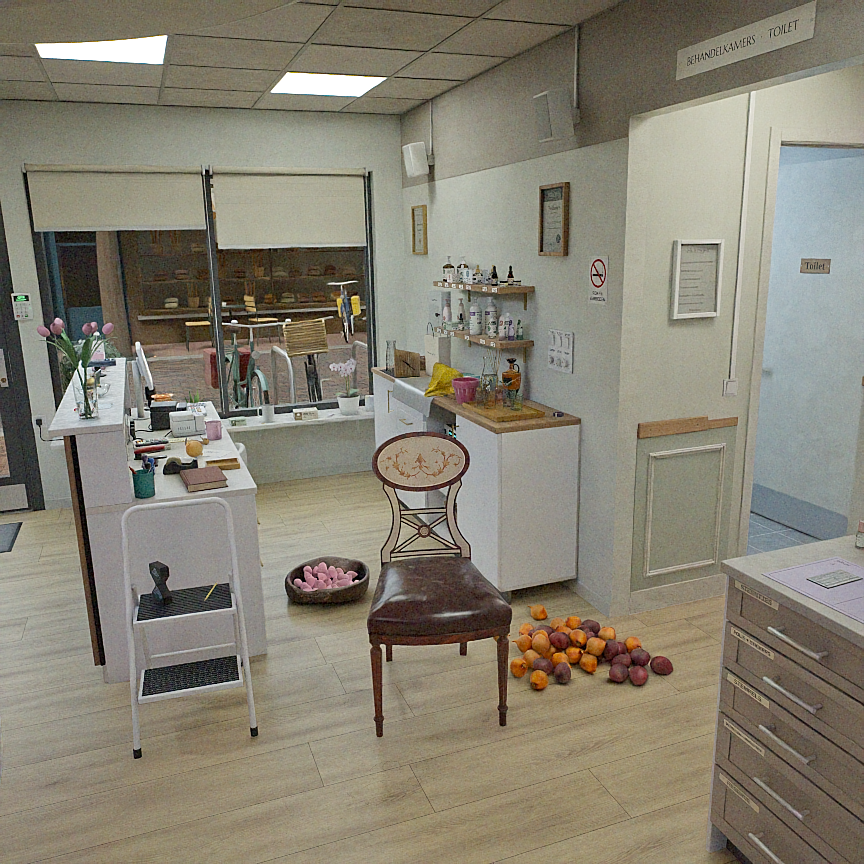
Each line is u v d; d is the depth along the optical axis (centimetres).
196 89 453.9
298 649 339.5
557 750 268.3
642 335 333.9
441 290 515.5
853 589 183.1
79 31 268.6
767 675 192.7
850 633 165.2
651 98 295.2
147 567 310.1
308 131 538.6
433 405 447.1
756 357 357.2
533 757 264.9
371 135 554.4
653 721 283.3
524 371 417.8
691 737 273.8
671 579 369.3
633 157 313.8
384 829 233.6
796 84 334.0
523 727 281.5
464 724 284.0
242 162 527.8
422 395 437.5
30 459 521.3
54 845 230.0
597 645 315.0
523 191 398.2
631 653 320.3
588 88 333.6
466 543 311.3
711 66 263.3
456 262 489.9
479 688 306.8
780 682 188.8
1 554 453.9
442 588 275.6
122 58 377.8
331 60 392.8
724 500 370.3
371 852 224.9
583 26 332.3
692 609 368.5
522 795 246.8
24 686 314.9
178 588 316.5
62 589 405.0
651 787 249.2
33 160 484.3
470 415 378.8
